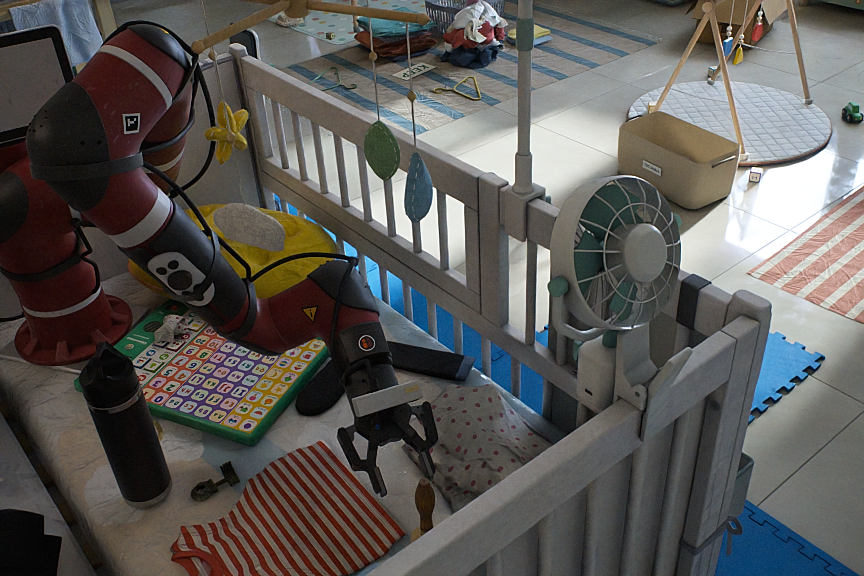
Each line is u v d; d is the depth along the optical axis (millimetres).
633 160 3117
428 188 920
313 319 1239
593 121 3620
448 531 750
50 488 1433
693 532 1141
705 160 3120
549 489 812
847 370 2277
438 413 1315
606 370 866
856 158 3235
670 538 1145
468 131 3603
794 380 2256
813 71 3937
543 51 4309
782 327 2438
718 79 3918
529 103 1142
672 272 853
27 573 1130
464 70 4154
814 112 3530
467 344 2432
